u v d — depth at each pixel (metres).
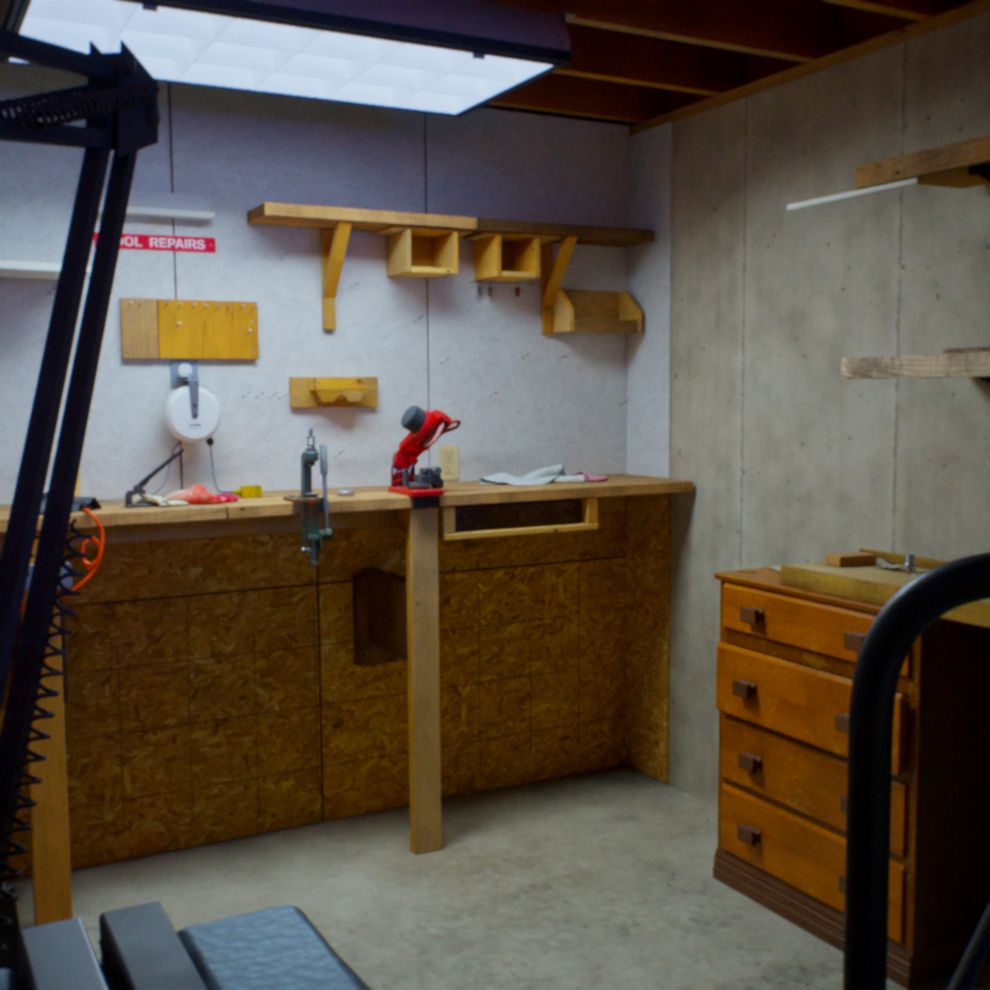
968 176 2.578
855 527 3.156
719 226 3.600
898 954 2.631
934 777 2.601
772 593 2.954
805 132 3.250
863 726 0.769
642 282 3.956
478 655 3.870
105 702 3.302
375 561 3.666
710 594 3.730
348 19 2.507
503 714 3.934
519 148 3.797
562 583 4.007
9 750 0.488
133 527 3.262
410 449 3.388
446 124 3.667
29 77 3.082
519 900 3.080
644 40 3.417
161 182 3.265
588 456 4.018
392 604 3.443
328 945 0.219
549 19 2.782
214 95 3.316
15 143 3.079
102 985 0.196
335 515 3.548
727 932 2.889
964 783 2.651
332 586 3.603
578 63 3.316
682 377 3.804
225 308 3.357
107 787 3.323
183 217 3.272
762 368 3.457
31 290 3.125
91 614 3.265
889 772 0.773
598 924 2.938
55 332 0.535
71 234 0.558
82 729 3.277
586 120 4.042
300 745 3.594
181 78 2.910
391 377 3.644
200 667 3.425
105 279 0.582
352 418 3.592
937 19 2.838
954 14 2.793
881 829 0.773
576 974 2.686
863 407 3.109
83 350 0.566
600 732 4.132
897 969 2.633
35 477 0.506
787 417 3.372
